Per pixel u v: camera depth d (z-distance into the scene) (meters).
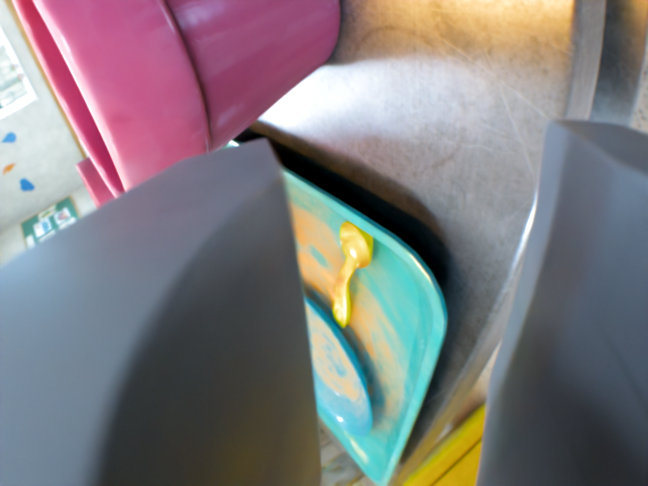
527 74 0.093
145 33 0.116
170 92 0.126
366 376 0.323
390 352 0.266
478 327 0.172
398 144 0.172
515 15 0.085
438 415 0.242
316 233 0.291
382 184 0.199
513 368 0.053
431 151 0.155
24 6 0.194
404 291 0.218
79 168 0.577
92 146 0.241
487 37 0.100
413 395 0.228
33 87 4.059
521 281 0.054
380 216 0.215
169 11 0.117
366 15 0.146
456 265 0.171
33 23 0.206
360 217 0.203
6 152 4.341
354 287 0.275
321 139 0.231
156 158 0.141
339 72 0.184
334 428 0.441
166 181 0.051
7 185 4.560
